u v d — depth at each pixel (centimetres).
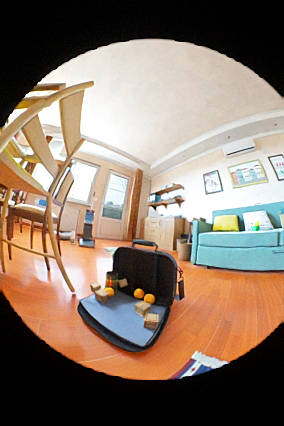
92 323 12.2
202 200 193.1
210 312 21.9
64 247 85.2
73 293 25.5
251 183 106.8
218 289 39.6
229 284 41.0
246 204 115.3
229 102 55.7
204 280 56.4
